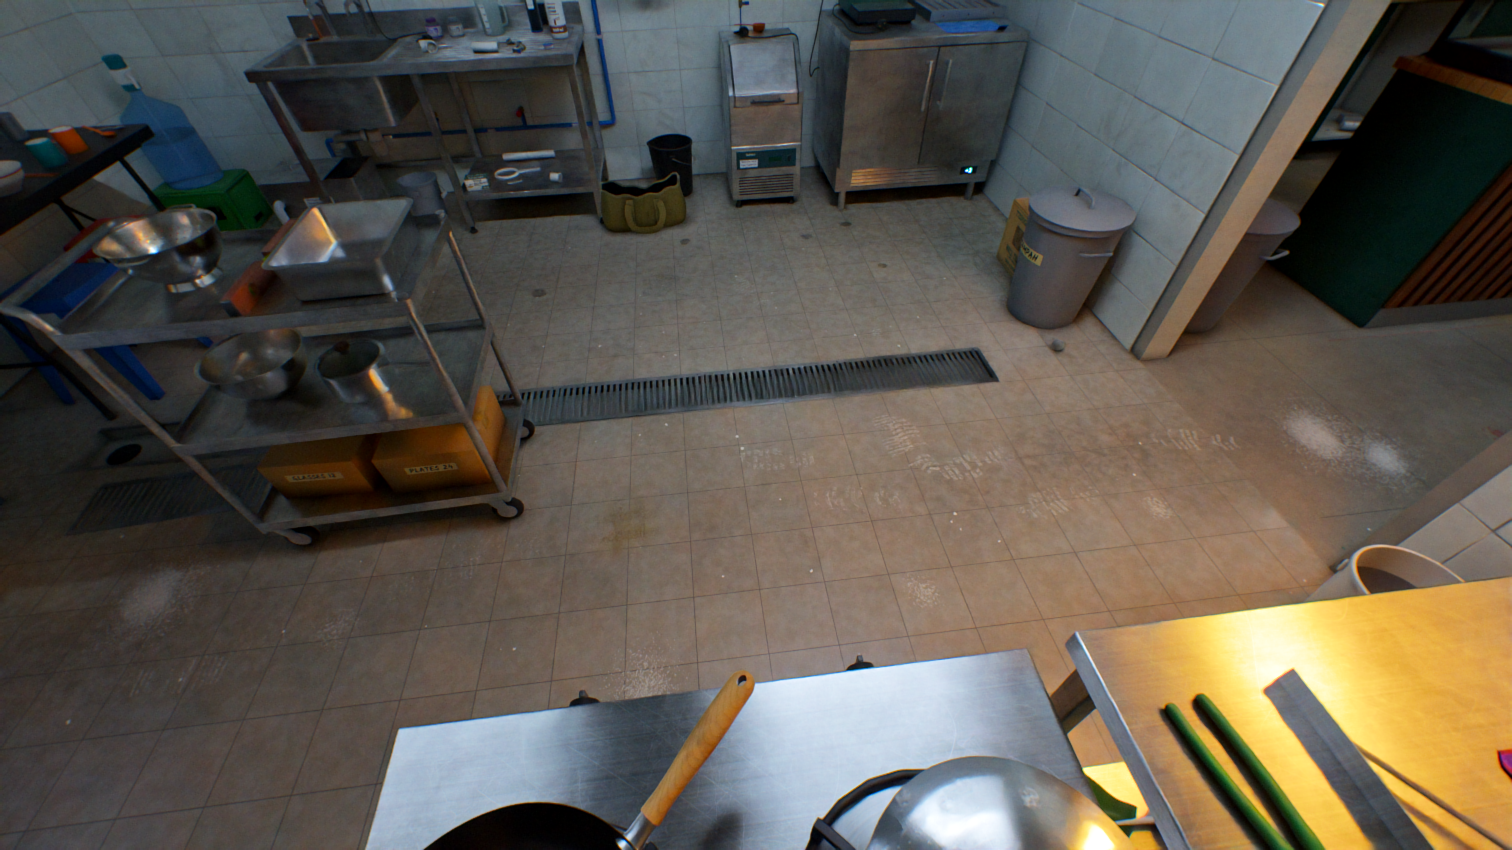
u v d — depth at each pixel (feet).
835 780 2.447
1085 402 7.553
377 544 6.281
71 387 8.198
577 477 6.867
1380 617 2.558
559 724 2.624
